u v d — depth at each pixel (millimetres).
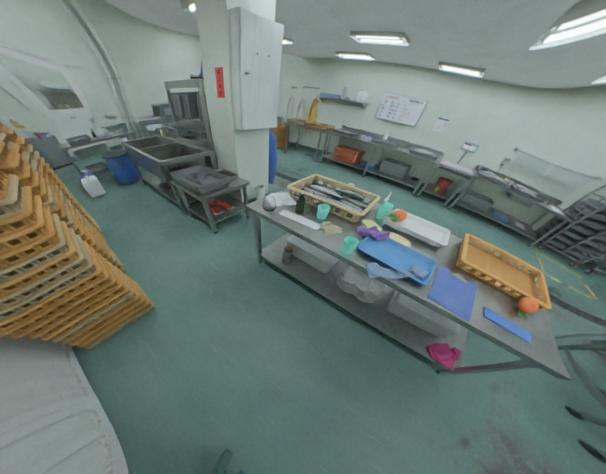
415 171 3868
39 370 723
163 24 1632
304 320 1462
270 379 1116
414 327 1304
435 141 3263
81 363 962
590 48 1234
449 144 3148
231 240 2063
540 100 1930
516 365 701
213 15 959
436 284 878
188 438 786
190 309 1418
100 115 3393
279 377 1132
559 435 905
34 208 576
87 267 787
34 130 2683
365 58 2626
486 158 2903
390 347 1348
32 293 618
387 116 3457
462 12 1002
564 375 544
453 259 1041
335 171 4042
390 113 3385
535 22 1037
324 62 3337
